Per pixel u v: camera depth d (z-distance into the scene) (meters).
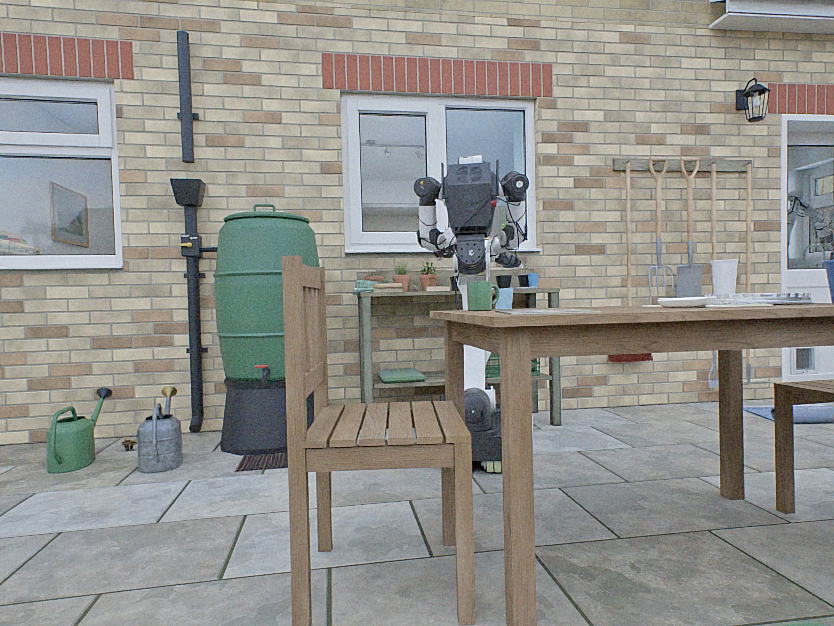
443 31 3.435
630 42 3.642
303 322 1.260
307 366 1.384
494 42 3.491
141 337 3.184
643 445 2.729
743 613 1.296
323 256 3.344
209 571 1.551
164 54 3.172
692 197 3.742
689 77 3.718
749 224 3.727
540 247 3.572
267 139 3.275
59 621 1.334
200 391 3.172
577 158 3.600
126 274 3.163
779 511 1.884
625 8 3.630
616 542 1.670
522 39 3.524
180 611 1.356
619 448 2.699
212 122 3.225
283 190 3.299
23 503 2.146
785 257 3.868
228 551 1.675
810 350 4.238
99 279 3.140
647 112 3.677
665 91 3.695
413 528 1.801
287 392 1.234
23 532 1.869
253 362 2.722
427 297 3.455
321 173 3.334
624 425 3.155
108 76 3.126
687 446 2.700
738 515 1.857
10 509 2.099
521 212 2.638
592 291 3.638
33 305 3.089
